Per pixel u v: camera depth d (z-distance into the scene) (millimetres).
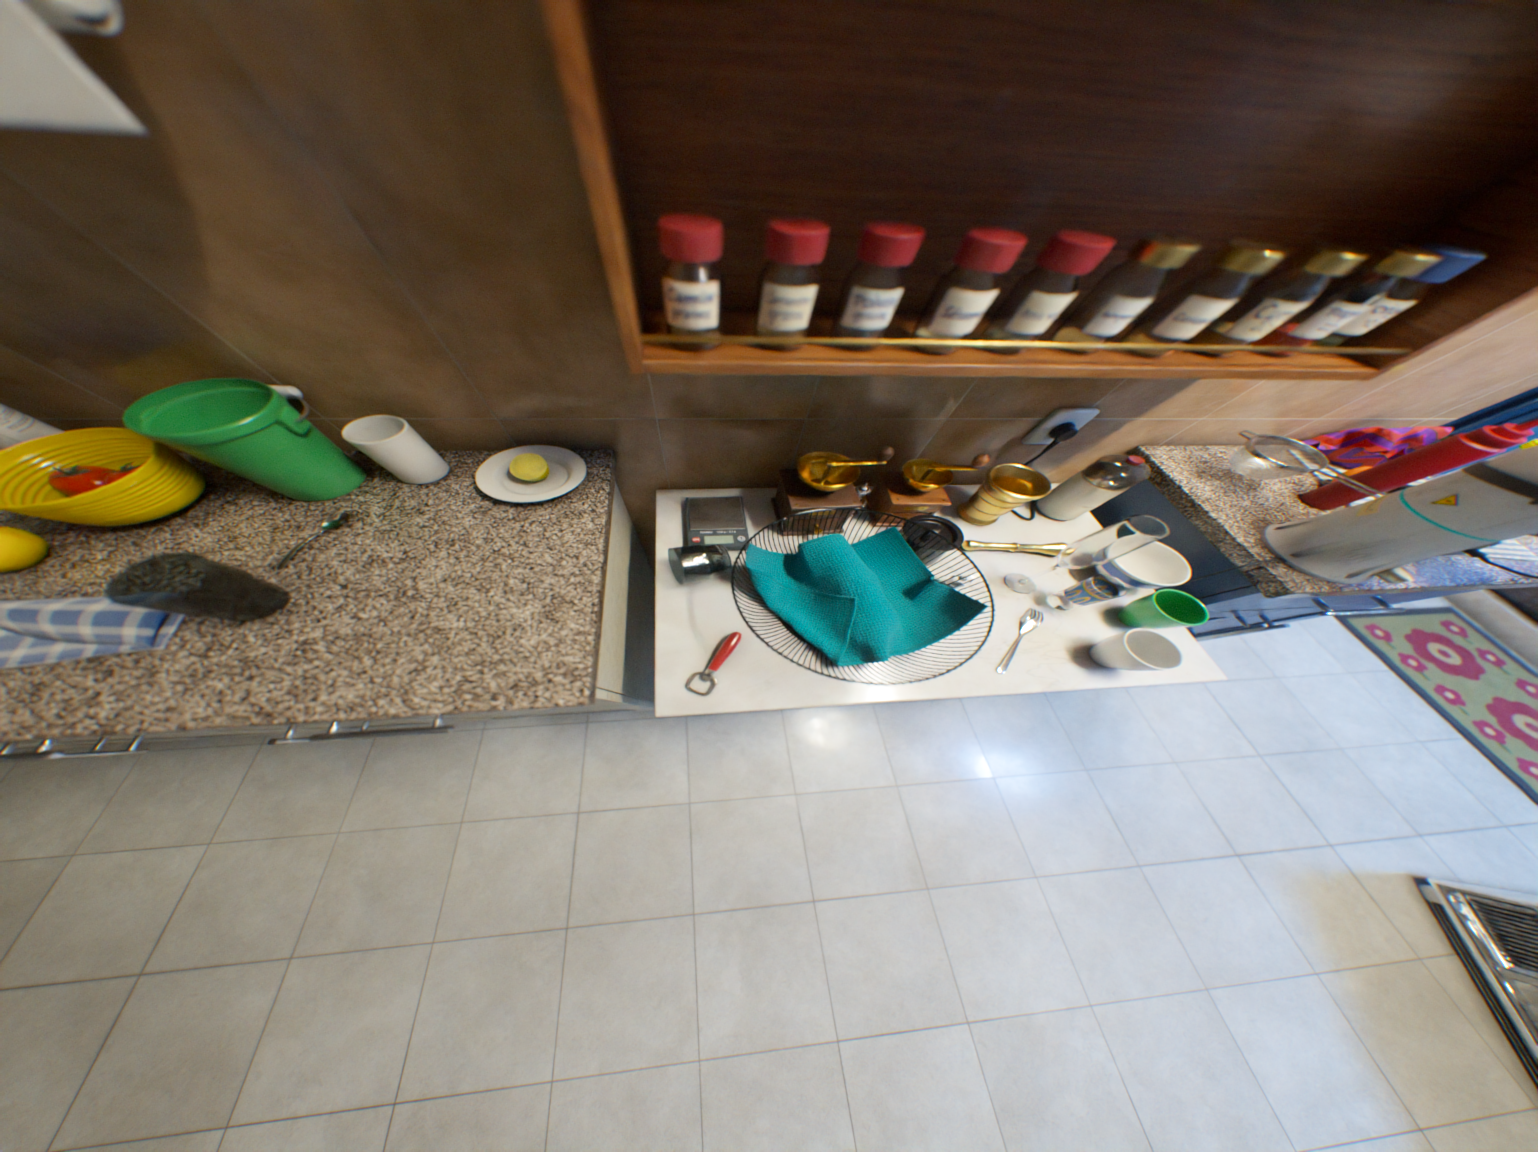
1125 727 1262
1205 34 266
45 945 864
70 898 908
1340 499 612
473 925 918
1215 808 1142
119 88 263
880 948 933
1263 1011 906
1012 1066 838
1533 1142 817
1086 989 912
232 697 390
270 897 927
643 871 991
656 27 250
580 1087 792
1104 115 300
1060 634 613
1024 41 264
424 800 1051
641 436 612
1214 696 1338
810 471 627
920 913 973
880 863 1026
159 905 909
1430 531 464
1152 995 912
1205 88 290
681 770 1124
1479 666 1455
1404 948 984
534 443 612
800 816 1076
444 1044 814
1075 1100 816
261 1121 748
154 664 404
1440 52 281
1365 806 1166
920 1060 836
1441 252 352
